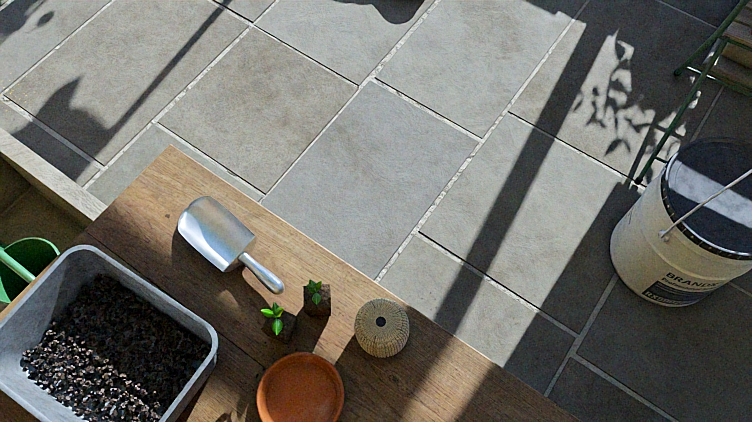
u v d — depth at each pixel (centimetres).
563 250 186.2
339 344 88.5
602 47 220.0
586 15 226.5
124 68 217.2
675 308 178.2
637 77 214.1
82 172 199.0
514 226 189.7
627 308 178.3
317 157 200.9
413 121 206.8
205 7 229.3
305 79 214.6
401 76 214.9
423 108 209.4
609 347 173.4
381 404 84.9
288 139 204.0
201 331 84.1
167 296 82.9
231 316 90.4
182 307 82.3
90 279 91.3
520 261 184.7
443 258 185.2
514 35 222.6
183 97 211.7
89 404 84.8
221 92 212.5
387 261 185.0
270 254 94.6
